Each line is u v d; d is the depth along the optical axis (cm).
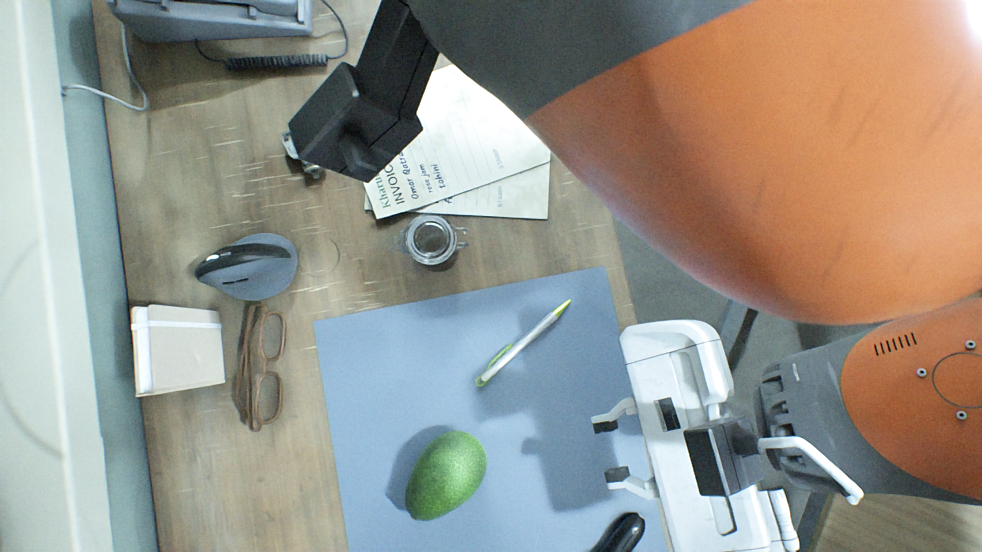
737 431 38.6
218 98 70.0
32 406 20.8
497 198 68.4
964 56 10.5
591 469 65.1
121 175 68.9
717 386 45.6
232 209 68.5
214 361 64.3
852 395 39.0
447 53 21.9
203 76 70.3
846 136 11.4
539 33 15.3
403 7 24.6
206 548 64.2
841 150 11.5
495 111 69.4
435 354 66.5
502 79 18.6
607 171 15.9
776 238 13.2
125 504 60.7
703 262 15.5
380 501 64.7
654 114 13.2
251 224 68.3
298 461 65.3
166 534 64.4
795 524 137.5
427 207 68.3
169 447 65.4
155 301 67.3
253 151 69.3
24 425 20.8
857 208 12.0
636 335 50.0
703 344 46.5
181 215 68.4
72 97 64.9
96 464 22.0
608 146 15.1
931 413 35.9
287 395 66.1
